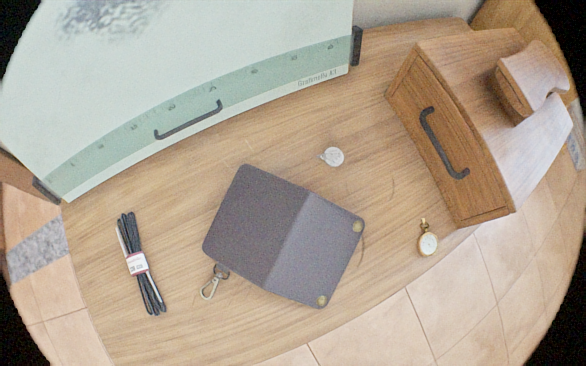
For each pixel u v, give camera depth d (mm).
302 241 271
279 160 326
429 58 244
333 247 279
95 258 278
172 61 235
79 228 287
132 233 283
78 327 605
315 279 273
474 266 730
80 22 147
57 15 126
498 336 647
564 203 816
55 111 193
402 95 320
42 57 144
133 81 228
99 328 250
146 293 264
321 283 275
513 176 209
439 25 424
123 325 257
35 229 685
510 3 338
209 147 327
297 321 275
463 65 245
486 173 230
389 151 336
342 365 639
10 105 146
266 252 268
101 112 232
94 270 273
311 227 274
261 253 269
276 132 336
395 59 383
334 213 281
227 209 292
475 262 734
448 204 315
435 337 662
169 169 317
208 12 212
